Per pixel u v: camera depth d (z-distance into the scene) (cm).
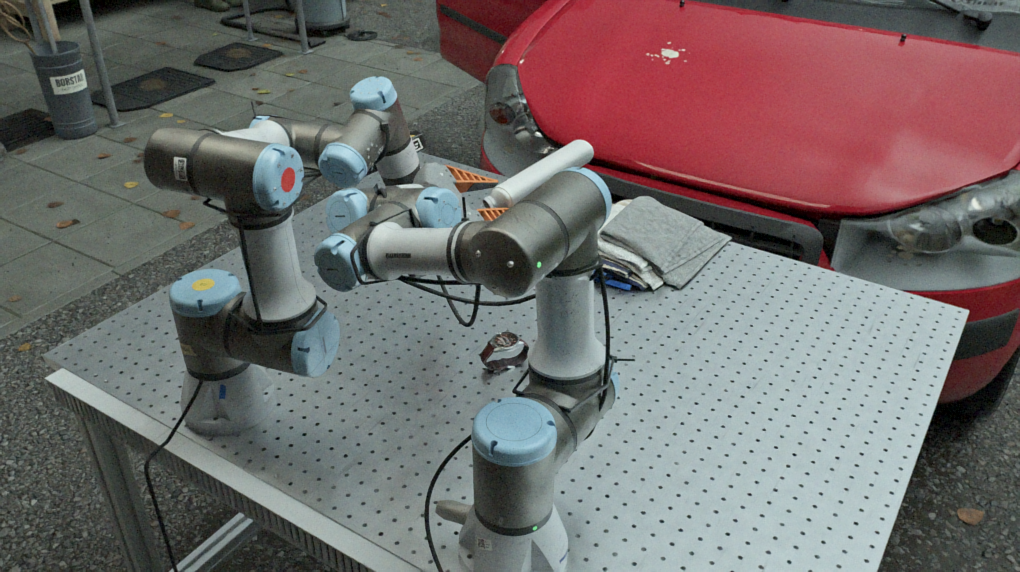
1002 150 191.4
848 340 139.0
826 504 109.7
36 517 211.7
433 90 459.1
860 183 187.3
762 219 191.9
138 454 230.0
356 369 132.2
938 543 206.1
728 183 195.5
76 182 366.4
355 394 127.7
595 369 97.4
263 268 103.3
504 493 91.6
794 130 200.1
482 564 97.0
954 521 211.8
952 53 216.4
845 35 225.8
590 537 105.1
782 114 204.3
